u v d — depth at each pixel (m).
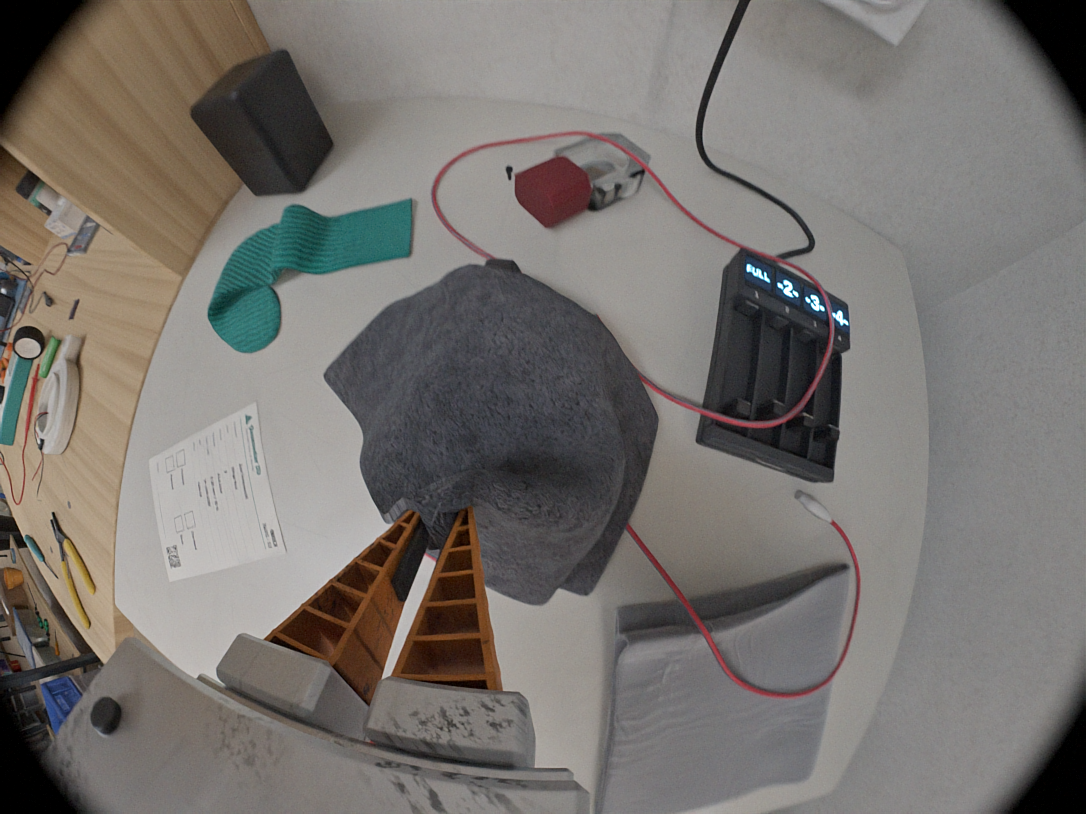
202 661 0.157
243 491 0.188
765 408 0.186
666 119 0.252
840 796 0.182
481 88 0.257
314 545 0.185
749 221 0.245
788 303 0.191
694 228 0.239
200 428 0.195
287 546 0.184
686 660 0.169
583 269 0.227
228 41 0.134
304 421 0.200
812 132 0.201
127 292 0.218
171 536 0.176
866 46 0.102
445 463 0.146
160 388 0.199
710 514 0.198
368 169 0.244
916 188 0.185
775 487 0.202
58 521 0.159
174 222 0.190
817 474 0.179
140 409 0.195
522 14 0.175
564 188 0.203
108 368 0.200
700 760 0.153
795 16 0.112
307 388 0.205
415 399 0.153
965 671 0.137
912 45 0.077
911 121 0.133
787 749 0.147
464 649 0.059
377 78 0.244
